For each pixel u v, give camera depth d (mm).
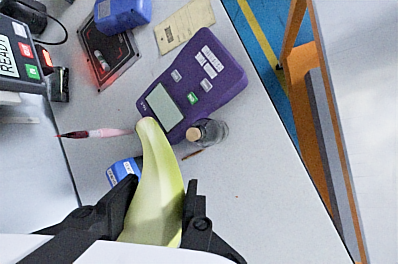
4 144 377
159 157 102
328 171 688
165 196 99
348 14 302
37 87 301
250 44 1060
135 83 327
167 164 104
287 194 222
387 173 293
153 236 99
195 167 280
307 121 772
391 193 293
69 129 436
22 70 287
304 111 774
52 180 425
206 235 72
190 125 234
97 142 389
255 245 245
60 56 433
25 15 402
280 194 226
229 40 243
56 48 438
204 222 83
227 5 1107
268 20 1007
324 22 318
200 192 279
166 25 286
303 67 765
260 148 234
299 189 216
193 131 165
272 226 233
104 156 381
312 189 210
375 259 308
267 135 229
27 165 396
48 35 451
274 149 226
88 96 393
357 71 302
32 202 377
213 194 269
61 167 454
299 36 945
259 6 1024
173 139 245
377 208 302
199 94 219
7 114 404
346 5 303
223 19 244
